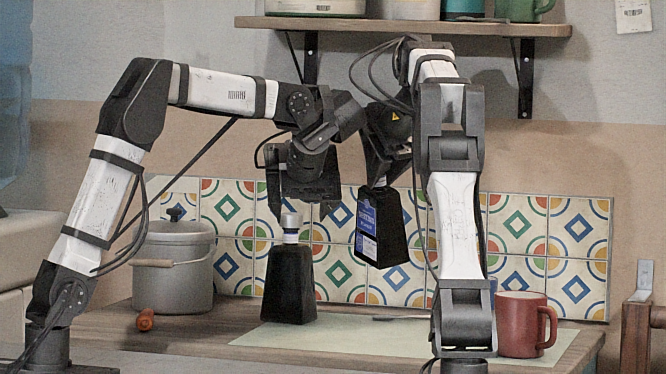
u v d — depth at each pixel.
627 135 3.147
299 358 2.838
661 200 3.140
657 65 3.125
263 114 2.759
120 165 2.652
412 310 3.271
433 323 2.493
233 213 3.337
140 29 3.368
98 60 3.394
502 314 2.837
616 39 3.140
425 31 3.022
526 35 2.979
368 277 3.279
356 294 3.287
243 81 2.749
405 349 2.885
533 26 2.975
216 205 3.344
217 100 2.731
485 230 3.216
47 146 3.434
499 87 3.200
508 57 3.192
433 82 2.630
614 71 3.145
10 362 2.686
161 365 2.749
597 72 3.153
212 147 3.348
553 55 3.171
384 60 3.250
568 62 3.165
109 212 2.662
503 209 3.204
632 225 3.157
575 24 3.157
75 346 2.936
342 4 3.099
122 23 3.376
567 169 3.179
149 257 3.145
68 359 2.655
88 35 3.395
